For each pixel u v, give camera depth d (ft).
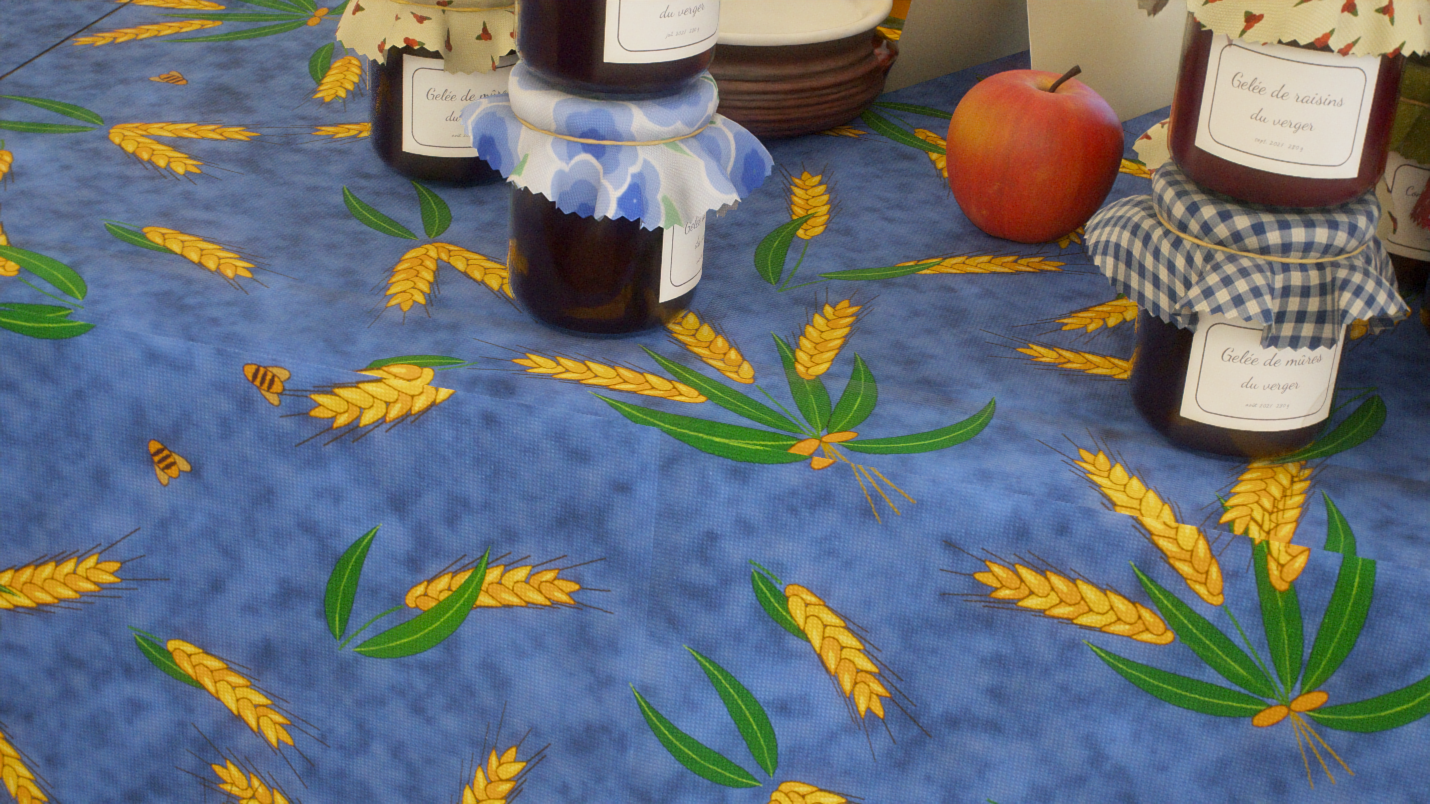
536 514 2.654
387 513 2.713
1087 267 3.000
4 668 2.943
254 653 2.851
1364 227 2.443
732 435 2.554
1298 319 2.430
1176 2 3.536
